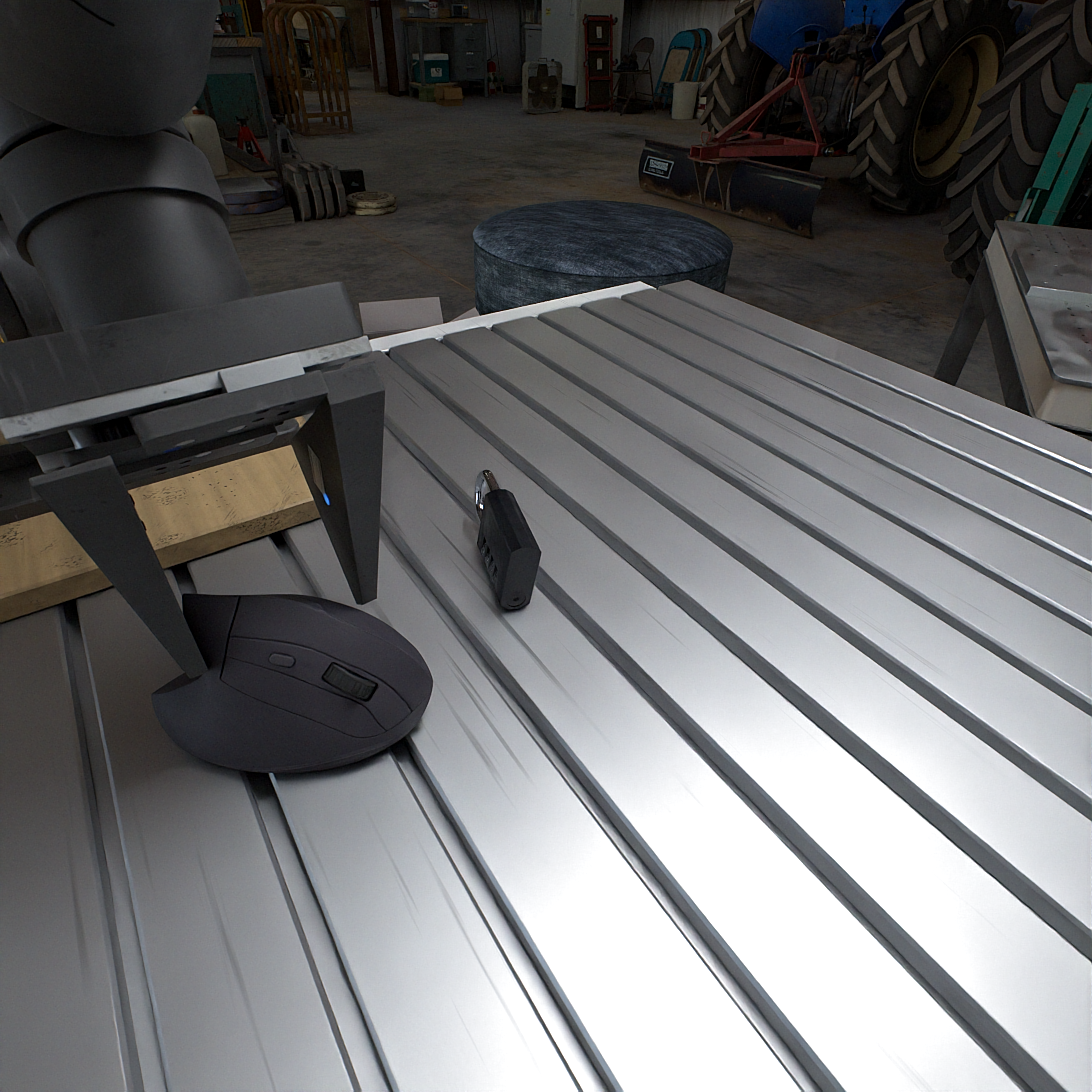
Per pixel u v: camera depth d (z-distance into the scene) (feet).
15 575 1.094
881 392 1.796
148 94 0.543
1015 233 3.858
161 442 0.615
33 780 0.870
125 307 0.612
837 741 0.977
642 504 1.374
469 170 18.121
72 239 0.603
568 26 27.044
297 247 12.272
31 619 1.092
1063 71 8.271
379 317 7.919
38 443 0.661
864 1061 0.653
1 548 1.147
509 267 7.608
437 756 0.908
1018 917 0.759
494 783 0.878
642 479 1.452
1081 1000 0.697
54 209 0.596
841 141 14.474
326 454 0.760
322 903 0.760
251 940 0.727
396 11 30.075
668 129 24.761
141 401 0.598
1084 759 0.922
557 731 0.942
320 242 12.548
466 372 1.847
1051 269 3.187
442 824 0.874
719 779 0.888
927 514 1.364
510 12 32.742
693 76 27.550
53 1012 0.672
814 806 0.861
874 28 14.262
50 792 0.857
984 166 8.991
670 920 0.750
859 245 13.043
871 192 14.388
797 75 13.996
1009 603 1.163
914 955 0.741
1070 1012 0.688
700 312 2.241
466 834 0.826
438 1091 0.629
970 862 0.808
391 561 1.221
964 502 1.415
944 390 1.812
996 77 13.852
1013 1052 0.670
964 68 13.772
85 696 1.023
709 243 7.852
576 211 8.638
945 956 0.727
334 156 19.366
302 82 32.728
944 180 14.737
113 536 0.625
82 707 1.007
